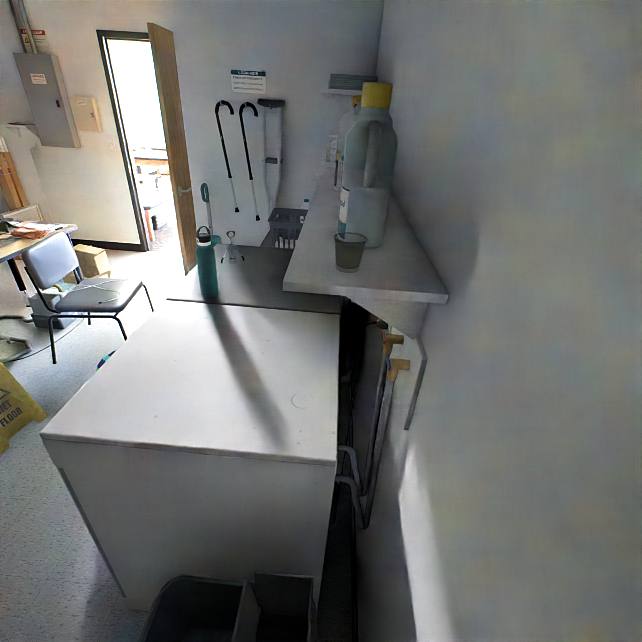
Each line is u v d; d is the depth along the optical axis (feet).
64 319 9.426
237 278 5.353
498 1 1.626
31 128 12.173
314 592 3.823
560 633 0.908
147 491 3.055
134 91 24.840
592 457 0.851
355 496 3.137
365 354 5.673
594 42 0.965
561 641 0.902
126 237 14.292
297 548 3.376
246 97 8.715
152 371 3.439
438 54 2.636
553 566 0.954
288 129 9.014
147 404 3.068
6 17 10.859
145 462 2.848
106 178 13.146
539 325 1.107
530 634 1.026
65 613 4.365
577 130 1.005
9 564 4.777
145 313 10.465
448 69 2.342
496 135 1.529
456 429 1.699
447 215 2.107
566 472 0.935
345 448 3.337
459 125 2.026
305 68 8.335
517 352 1.220
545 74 1.191
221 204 10.103
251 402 3.160
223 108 8.833
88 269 11.991
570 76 1.056
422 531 2.081
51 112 11.822
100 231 14.234
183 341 3.891
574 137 1.015
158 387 3.255
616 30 0.889
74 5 10.600
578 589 0.860
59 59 11.327
